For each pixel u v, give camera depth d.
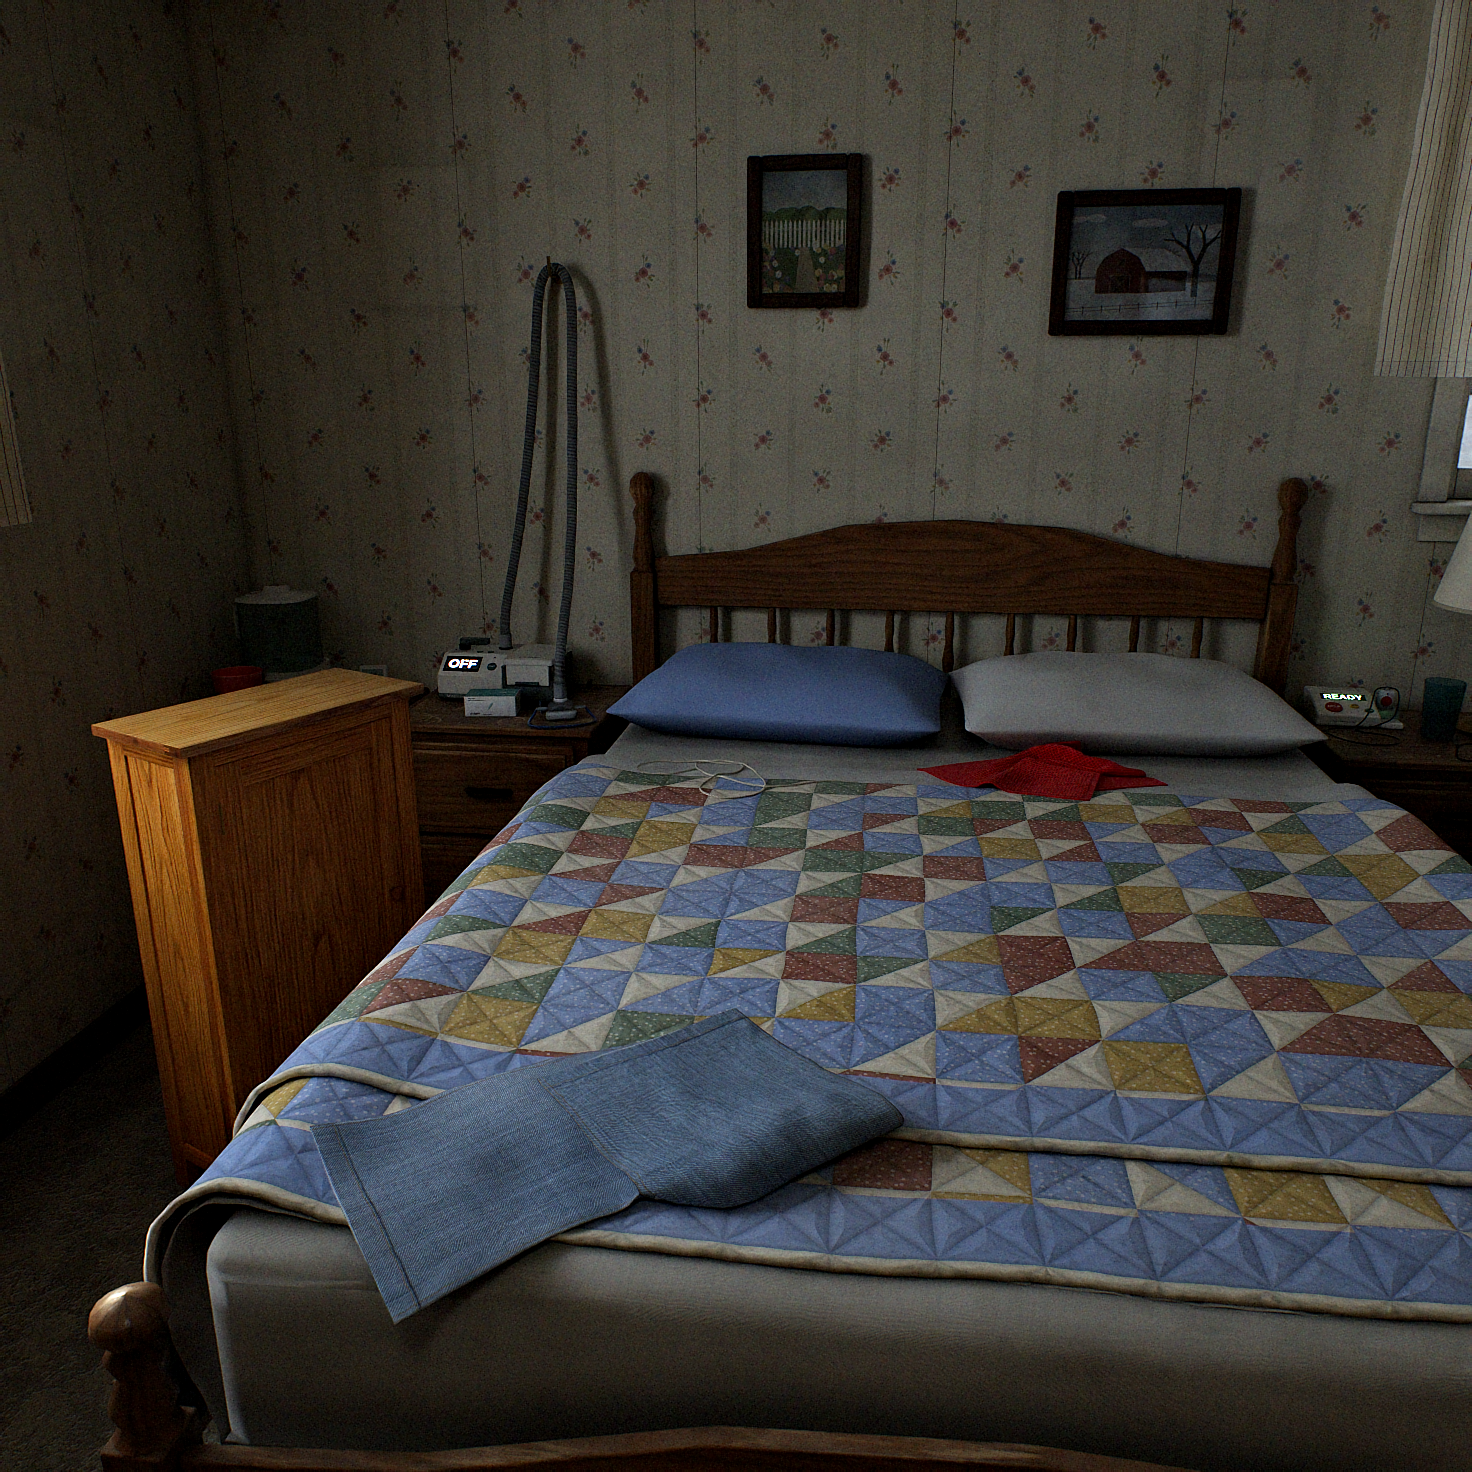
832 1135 1.032
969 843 1.757
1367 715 2.478
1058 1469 0.851
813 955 1.411
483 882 1.566
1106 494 2.594
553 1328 0.941
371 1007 1.249
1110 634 2.677
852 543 2.651
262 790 1.818
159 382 2.527
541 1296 0.939
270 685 2.014
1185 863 1.672
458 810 2.556
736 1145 1.018
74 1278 1.812
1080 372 2.532
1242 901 1.547
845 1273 0.931
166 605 2.580
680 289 2.592
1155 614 2.608
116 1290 0.943
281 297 2.711
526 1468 0.915
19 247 2.116
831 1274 0.931
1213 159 2.388
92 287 2.309
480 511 2.789
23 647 2.161
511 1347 0.951
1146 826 1.814
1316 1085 1.146
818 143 2.475
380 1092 1.139
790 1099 1.087
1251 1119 1.100
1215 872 1.640
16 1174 2.052
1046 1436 0.900
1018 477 2.609
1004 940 1.450
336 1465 0.945
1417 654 2.602
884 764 2.182
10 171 2.088
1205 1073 1.167
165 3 2.501
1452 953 1.421
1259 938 1.444
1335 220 2.390
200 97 2.612
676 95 2.485
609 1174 1.033
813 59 2.433
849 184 2.463
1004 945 1.437
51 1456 1.511
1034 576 2.619
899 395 2.594
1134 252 2.438
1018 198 2.455
